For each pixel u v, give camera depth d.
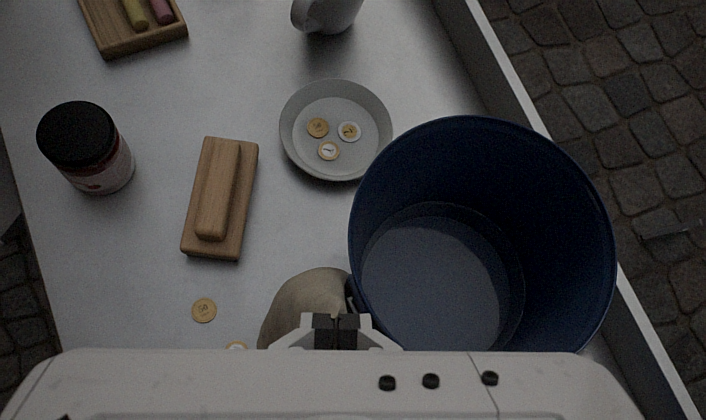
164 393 0.184
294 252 0.608
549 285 0.544
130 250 0.581
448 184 0.572
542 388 0.202
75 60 0.635
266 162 0.635
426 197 0.591
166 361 0.200
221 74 0.660
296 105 0.647
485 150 0.517
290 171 0.636
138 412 0.174
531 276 0.578
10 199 1.445
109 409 0.175
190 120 0.636
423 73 0.706
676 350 1.571
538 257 0.565
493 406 0.191
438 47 0.722
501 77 0.647
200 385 0.189
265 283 0.593
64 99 0.619
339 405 0.185
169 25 0.644
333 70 0.686
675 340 1.627
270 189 0.626
